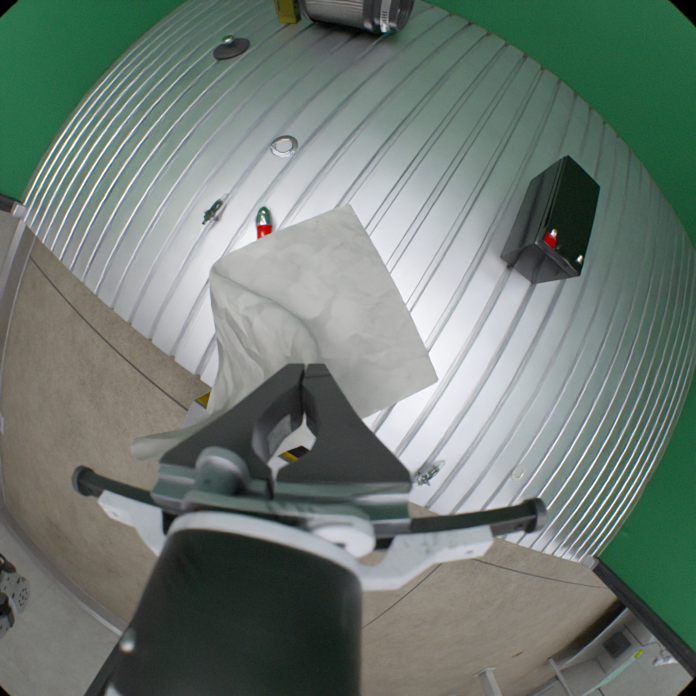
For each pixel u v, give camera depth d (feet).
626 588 0.821
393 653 4.038
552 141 1.024
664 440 1.204
